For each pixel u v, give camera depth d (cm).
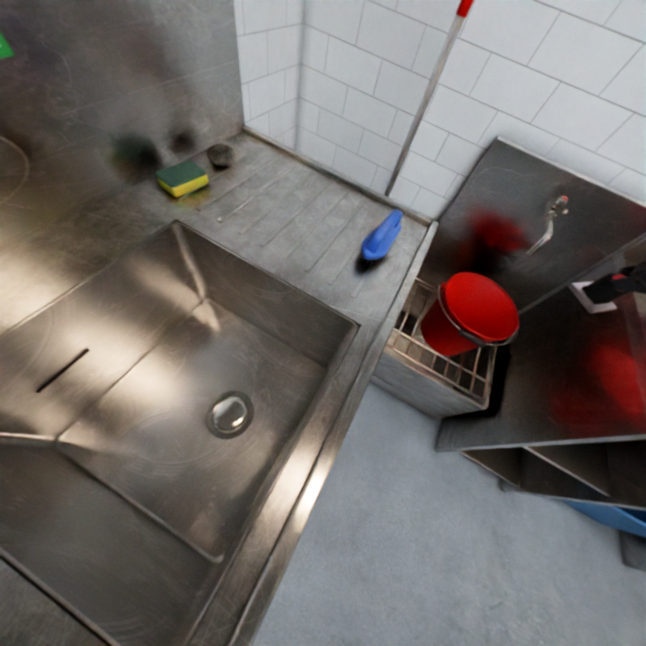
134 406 62.5
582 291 67.8
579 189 77.5
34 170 43.5
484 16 65.4
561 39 62.4
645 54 58.5
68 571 30.5
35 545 31.0
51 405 51.4
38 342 43.5
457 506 117.6
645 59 59.0
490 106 76.7
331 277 56.3
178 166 60.8
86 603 28.3
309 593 94.0
